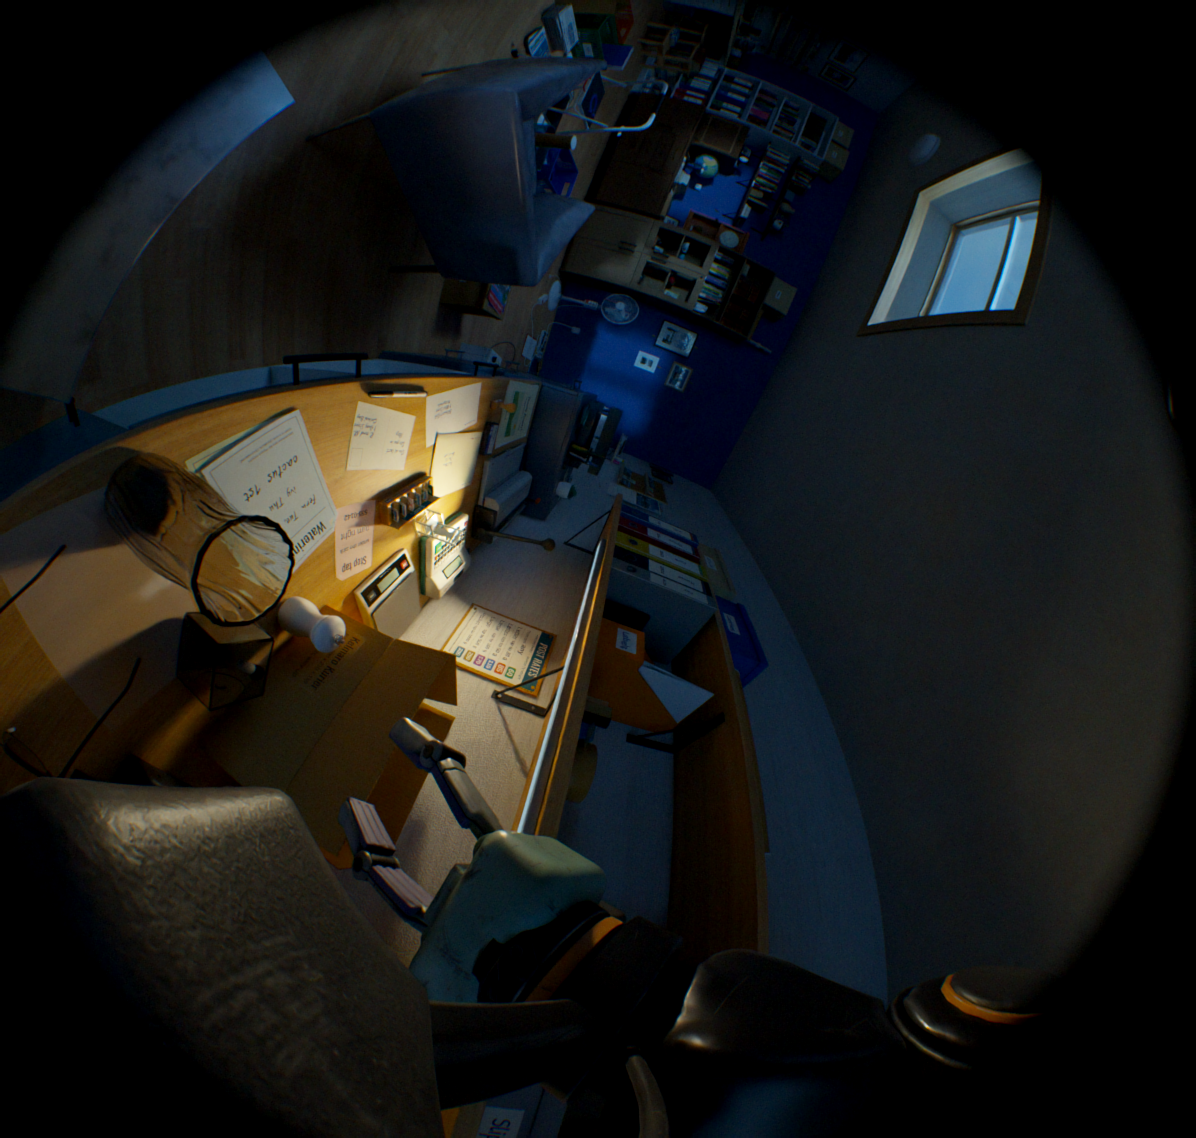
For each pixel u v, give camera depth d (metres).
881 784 0.640
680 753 0.684
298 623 0.312
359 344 0.867
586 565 1.261
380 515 0.481
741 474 2.705
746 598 1.529
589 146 0.971
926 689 0.621
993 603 0.447
